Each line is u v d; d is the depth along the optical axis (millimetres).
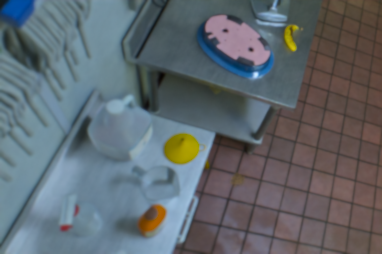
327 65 2935
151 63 1527
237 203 2235
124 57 1537
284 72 1739
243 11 1809
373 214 2518
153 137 1403
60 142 1212
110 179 1291
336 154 2617
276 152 2465
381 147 2777
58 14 743
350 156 2650
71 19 777
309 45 1862
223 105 2206
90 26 1138
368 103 2914
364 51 3140
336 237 2358
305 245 2269
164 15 1646
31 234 1149
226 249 2104
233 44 1631
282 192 2361
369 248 2406
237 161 2346
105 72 1387
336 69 2949
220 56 1627
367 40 3208
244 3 1832
